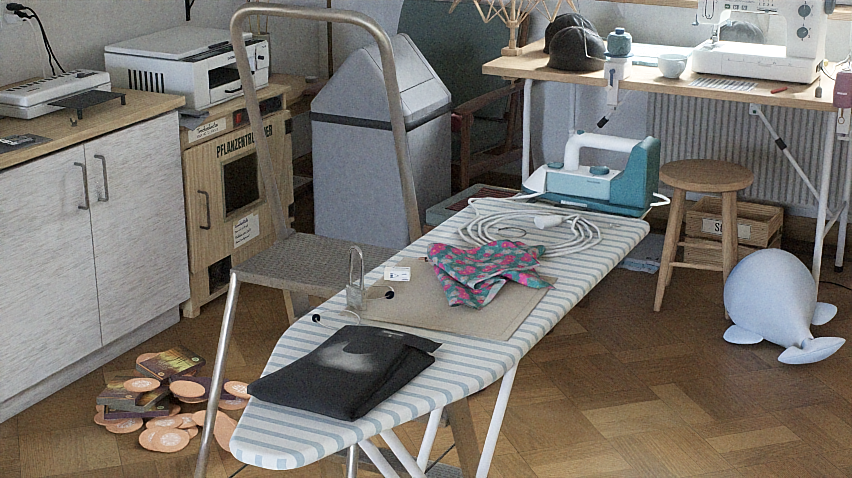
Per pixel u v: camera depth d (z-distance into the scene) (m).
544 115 5.439
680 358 4.069
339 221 4.504
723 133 4.980
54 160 3.629
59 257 3.707
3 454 3.504
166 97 4.045
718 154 5.019
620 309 4.435
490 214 2.538
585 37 4.452
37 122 3.762
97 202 3.814
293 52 5.667
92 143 3.756
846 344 4.167
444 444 3.555
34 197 3.581
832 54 4.836
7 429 3.636
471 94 5.217
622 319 4.355
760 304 4.102
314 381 1.801
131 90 4.132
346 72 4.312
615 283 4.658
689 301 4.501
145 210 4.016
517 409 3.747
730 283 4.198
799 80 4.279
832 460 3.472
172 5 4.890
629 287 4.622
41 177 3.594
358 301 2.094
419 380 1.865
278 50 5.562
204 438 2.648
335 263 2.638
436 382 1.859
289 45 5.631
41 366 3.709
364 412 1.751
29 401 3.760
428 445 2.290
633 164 2.542
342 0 5.715
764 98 4.156
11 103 3.786
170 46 4.337
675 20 5.067
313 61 5.822
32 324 3.651
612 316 4.379
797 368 4.001
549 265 2.294
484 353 1.951
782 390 3.860
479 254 2.302
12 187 3.502
